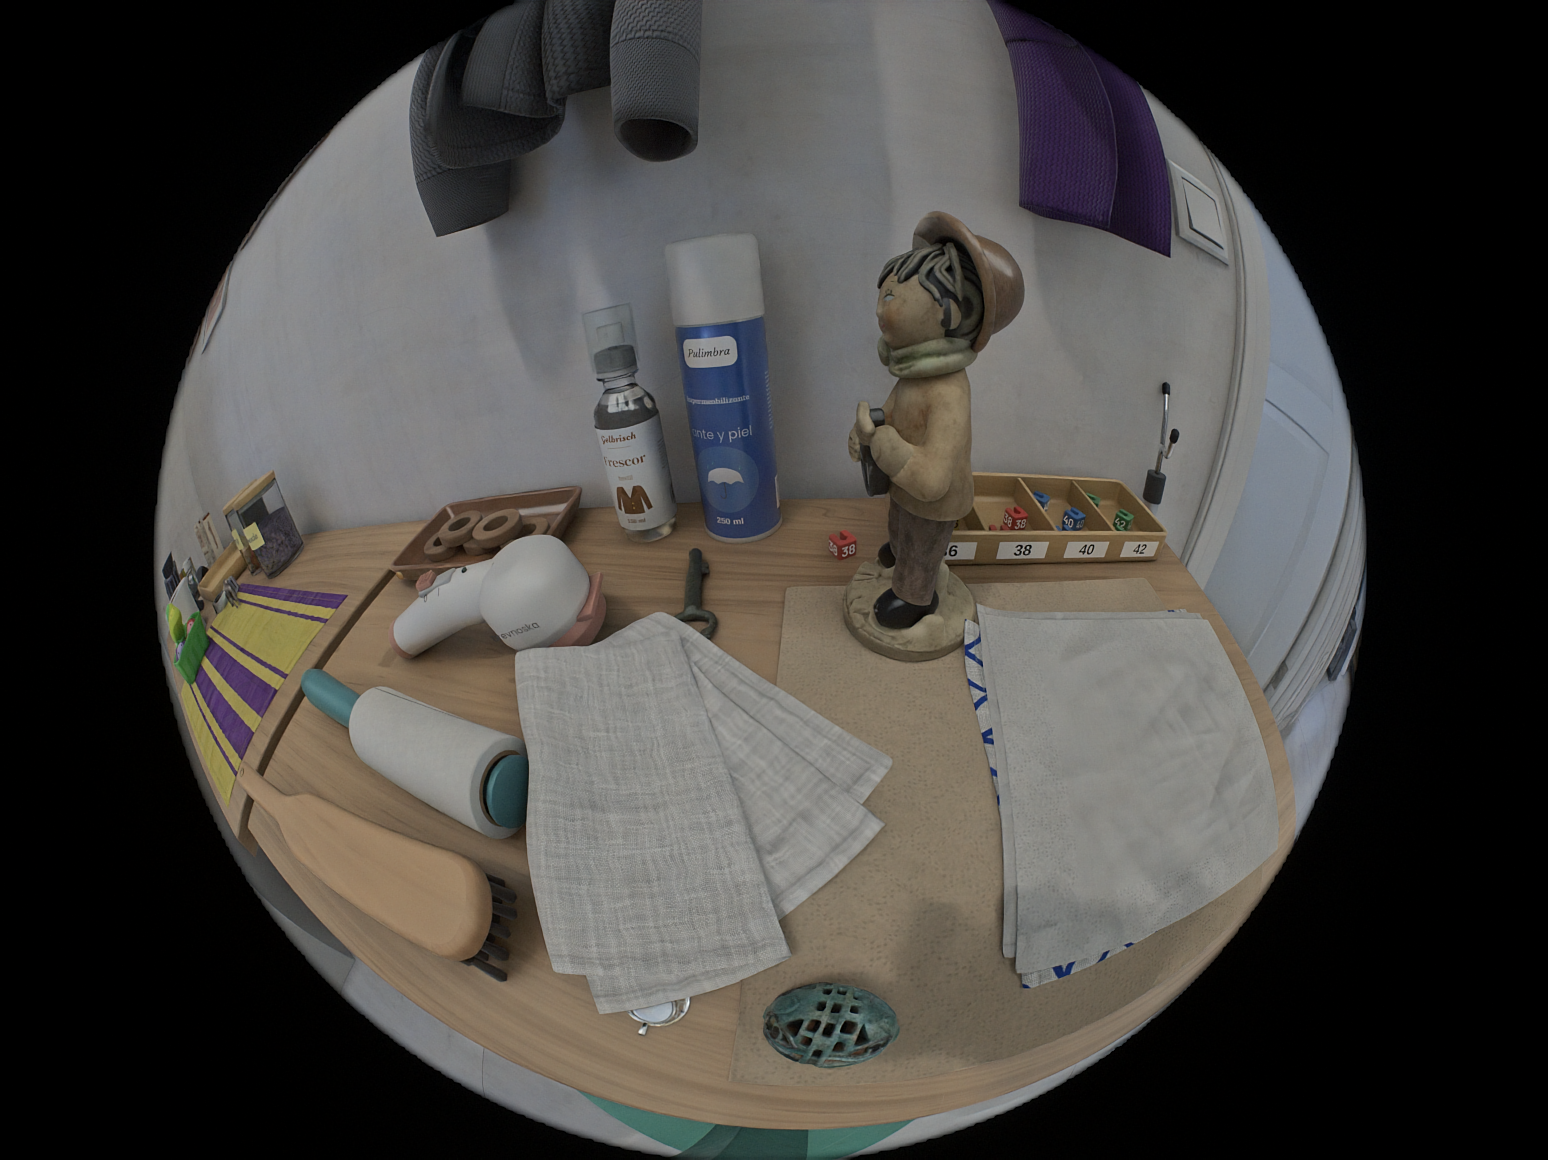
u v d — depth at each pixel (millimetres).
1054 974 85
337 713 170
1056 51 77
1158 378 267
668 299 294
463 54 72
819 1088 68
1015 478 323
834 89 185
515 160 218
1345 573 309
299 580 352
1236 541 847
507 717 212
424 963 93
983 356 293
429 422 363
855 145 213
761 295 244
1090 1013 61
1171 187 151
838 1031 72
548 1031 83
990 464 344
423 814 158
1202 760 130
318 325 287
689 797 167
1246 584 795
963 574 274
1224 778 116
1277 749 108
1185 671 175
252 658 240
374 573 342
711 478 298
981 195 220
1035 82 118
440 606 212
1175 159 126
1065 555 265
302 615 294
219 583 338
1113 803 134
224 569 427
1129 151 129
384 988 368
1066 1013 67
